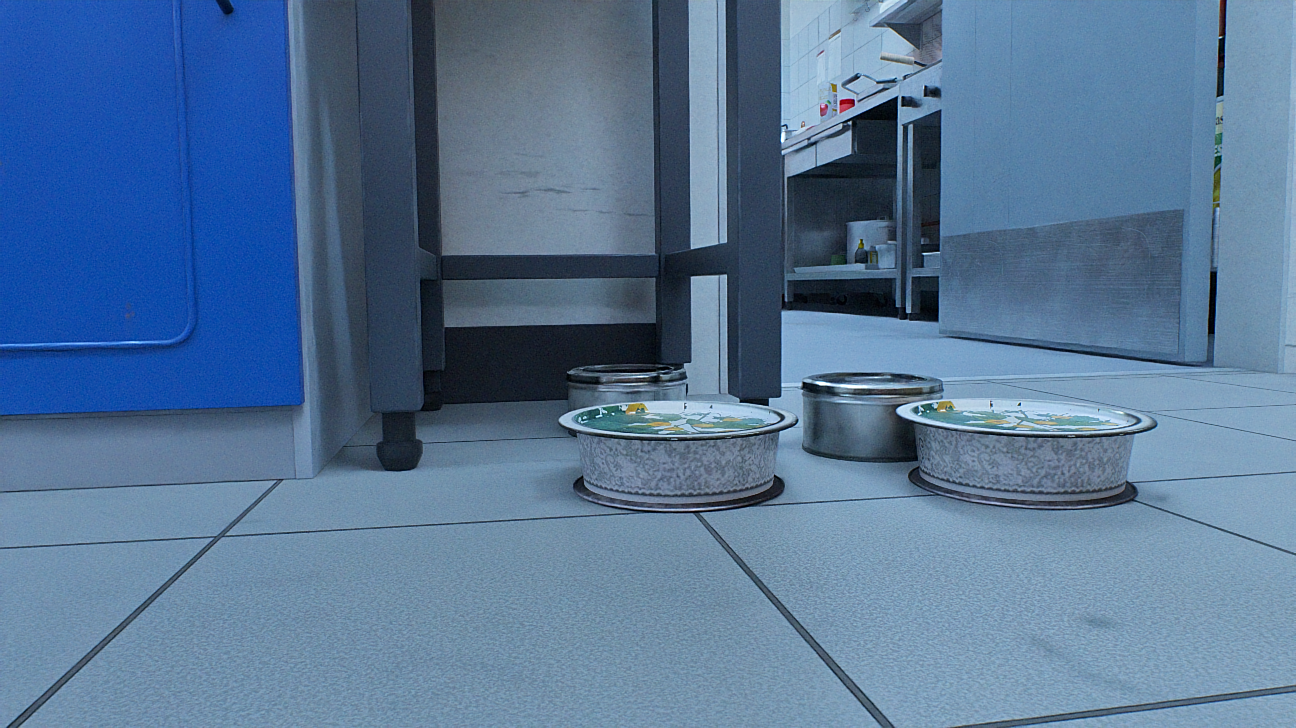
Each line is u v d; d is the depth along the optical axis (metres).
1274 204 1.339
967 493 0.599
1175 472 0.669
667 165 1.077
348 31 0.922
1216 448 0.761
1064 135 1.775
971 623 0.381
